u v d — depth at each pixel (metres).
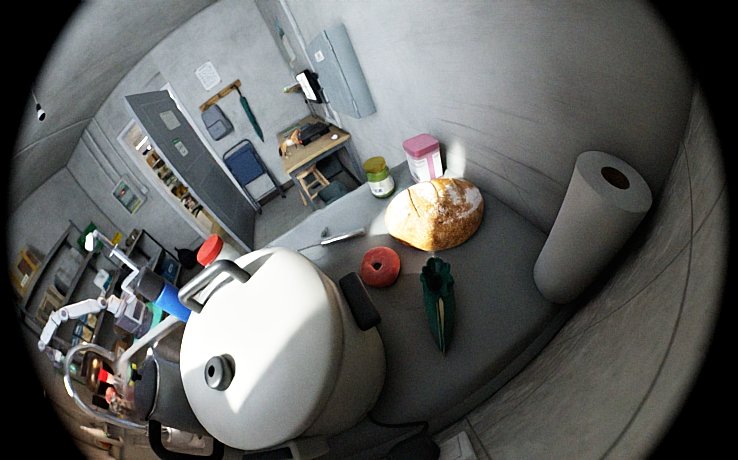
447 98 0.414
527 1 0.124
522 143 0.304
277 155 2.489
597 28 0.073
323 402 0.141
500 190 0.432
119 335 1.098
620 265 0.142
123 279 1.554
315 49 0.681
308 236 0.598
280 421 0.117
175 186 3.784
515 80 0.238
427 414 0.235
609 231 0.131
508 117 0.299
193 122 1.741
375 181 0.546
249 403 0.121
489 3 0.171
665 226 0.057
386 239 0.495
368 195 0.628
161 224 2.123
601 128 0.150
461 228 0.385
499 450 0.066
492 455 0.065
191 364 0.155
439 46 0.322
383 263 0.423
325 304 0.190
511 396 0.152
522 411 0.097
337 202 0.659
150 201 1.890
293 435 0.119
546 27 0.132
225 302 0.195
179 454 0.120
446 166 0.596
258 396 0.125
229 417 0.114
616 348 0.053
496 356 0.257
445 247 0.408
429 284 0.239
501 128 0.330
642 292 0.058
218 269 0.185
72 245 0.848
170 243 2.326
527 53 0.186
